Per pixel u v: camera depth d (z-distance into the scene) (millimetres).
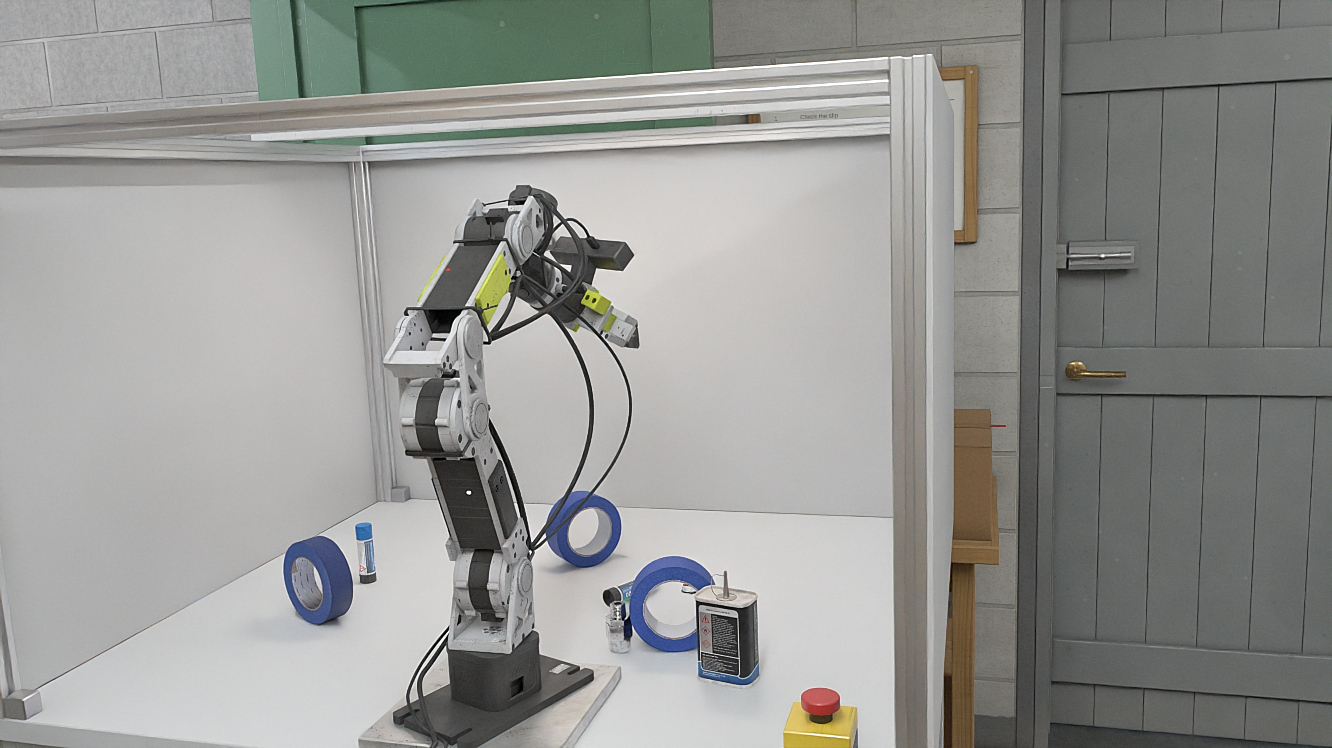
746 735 1227
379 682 1400
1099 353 2855
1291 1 2623
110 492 1544
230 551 1794
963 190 2713
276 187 1907
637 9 2072
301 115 1105
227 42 3208
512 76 2151
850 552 1813
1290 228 2705
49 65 3390
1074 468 2940
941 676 1276
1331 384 2721
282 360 1926
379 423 2202
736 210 1969
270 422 1894
